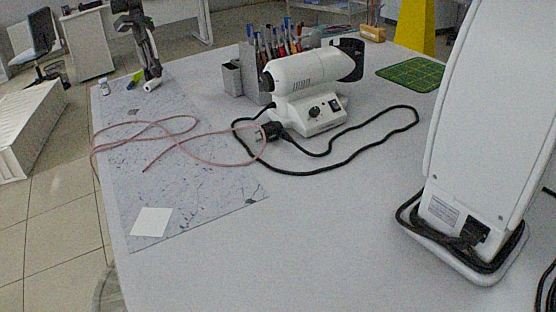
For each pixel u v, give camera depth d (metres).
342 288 0.404
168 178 0.599
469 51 0.306
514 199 0.302
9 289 1.223
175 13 3.462
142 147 0.688
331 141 0.651
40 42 2.908
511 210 0.311
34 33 2.779
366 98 0.799
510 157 0.291
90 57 3.134
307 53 0.675
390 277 0.410
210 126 0.735
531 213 0.465
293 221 0.501
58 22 4.127
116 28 0.879
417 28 1.588
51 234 1.511
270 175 0.590
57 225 1.563
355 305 0.383
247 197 0.547
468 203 0.365
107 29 3.164
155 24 3.413
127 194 0.569
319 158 0.620
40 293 1.221
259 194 0.551
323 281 0.414
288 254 0.453
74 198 1.733
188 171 0.612
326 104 0.687
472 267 0.375
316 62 0.667
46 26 2.971
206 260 0.451
